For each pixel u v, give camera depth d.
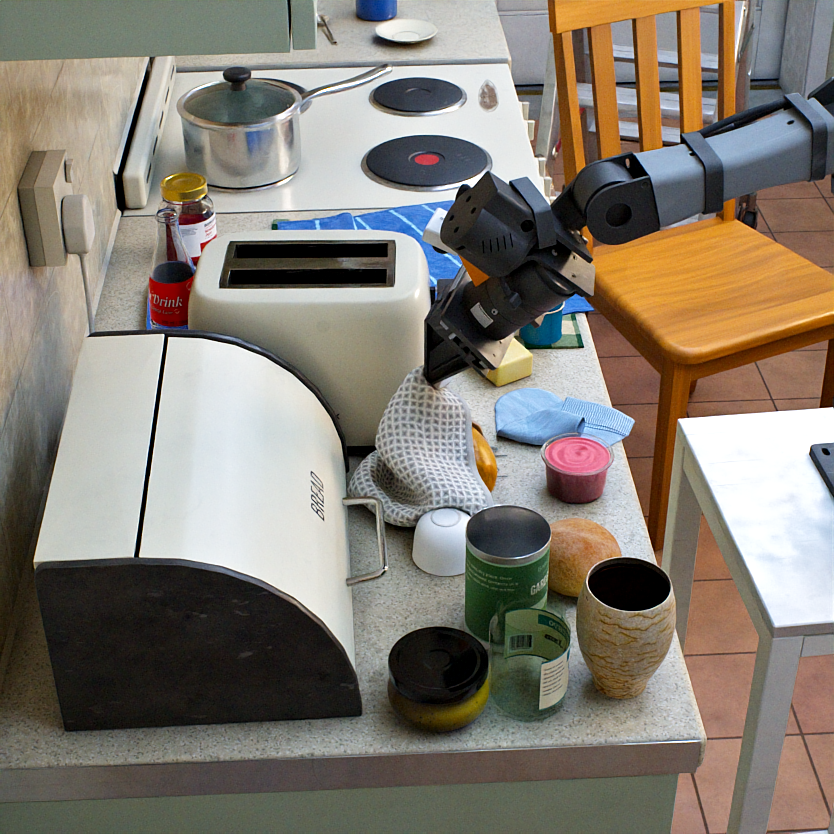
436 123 2.329
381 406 1.538
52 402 1.577
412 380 1.457
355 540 1.460
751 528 1.521
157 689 1.228
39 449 1.505
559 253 1.322
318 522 1.323
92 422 1.316
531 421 1.612
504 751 1.232
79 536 1.182
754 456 1.626
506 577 1.276
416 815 1.272
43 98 1.582
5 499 1.354
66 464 1.264
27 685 1.296
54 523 1.197
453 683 1.222
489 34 2.641
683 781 2.383
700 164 1.280
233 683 1.230
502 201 1.268
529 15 4.709
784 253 2.894
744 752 1.520
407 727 1.252
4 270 1.380
